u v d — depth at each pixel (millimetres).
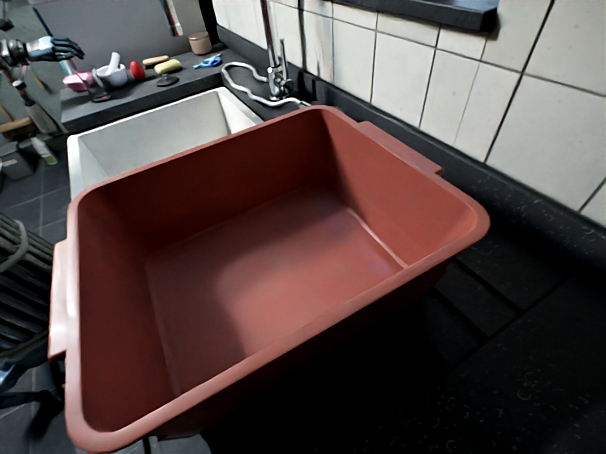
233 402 275
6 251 935
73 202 361
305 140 478
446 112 475
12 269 956
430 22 433
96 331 263
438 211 324
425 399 314
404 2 434
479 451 281
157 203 424
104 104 939
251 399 304
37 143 2416
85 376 223
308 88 788
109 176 1022
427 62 466
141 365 299
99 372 239
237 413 325
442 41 429
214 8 1155
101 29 1060
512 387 313
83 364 228
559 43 320
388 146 366
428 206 334
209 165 429
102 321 279
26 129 2459
